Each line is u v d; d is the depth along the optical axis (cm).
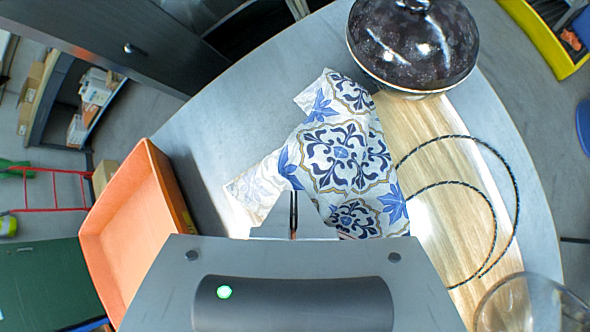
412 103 20.7
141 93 163.5
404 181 20.6
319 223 12.9
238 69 27.6
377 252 9.5
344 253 9.6
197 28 84.4
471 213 18.2
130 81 173.2
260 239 11.2
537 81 75.0
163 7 66.5
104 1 31.0
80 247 109.0
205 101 28.8
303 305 6.1
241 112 26.8
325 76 21.0
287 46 25.6
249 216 25.3
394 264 8.8
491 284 16.5
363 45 14.9
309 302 6.1
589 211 57.0
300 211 14.0
